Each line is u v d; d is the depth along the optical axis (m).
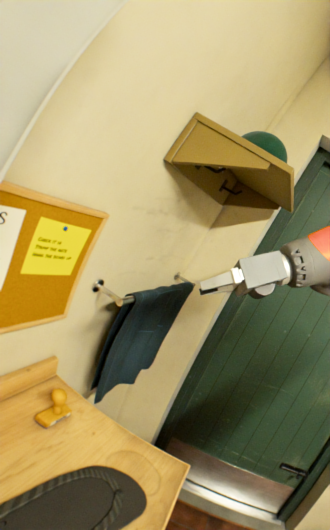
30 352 0.295
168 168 0.525
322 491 1.044
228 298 1.091
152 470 0.349
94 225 0.374
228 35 0.436
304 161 1.044
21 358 0.277
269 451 1.142
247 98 0.674
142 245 0.581
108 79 0.262
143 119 0.376
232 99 0.607
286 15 0.567
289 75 0.837
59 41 0.112
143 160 0.434
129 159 0.397
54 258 0.305
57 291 0.335
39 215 0.245
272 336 1.159
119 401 0.842
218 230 0.980
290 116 1.036
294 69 0.842
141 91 0.335
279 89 0.835
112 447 0.331
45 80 0.117
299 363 1.179
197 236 0.894
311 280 0.471
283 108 0.982
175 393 0.988
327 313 1.206
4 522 0.191
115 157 0.362
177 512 0.815
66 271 0.344
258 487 1.124
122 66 0.270
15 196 0.193
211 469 1.085
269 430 1.146
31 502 0.201
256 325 1.148
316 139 1.054
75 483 0.225
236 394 1.124
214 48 0.427
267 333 1.156
